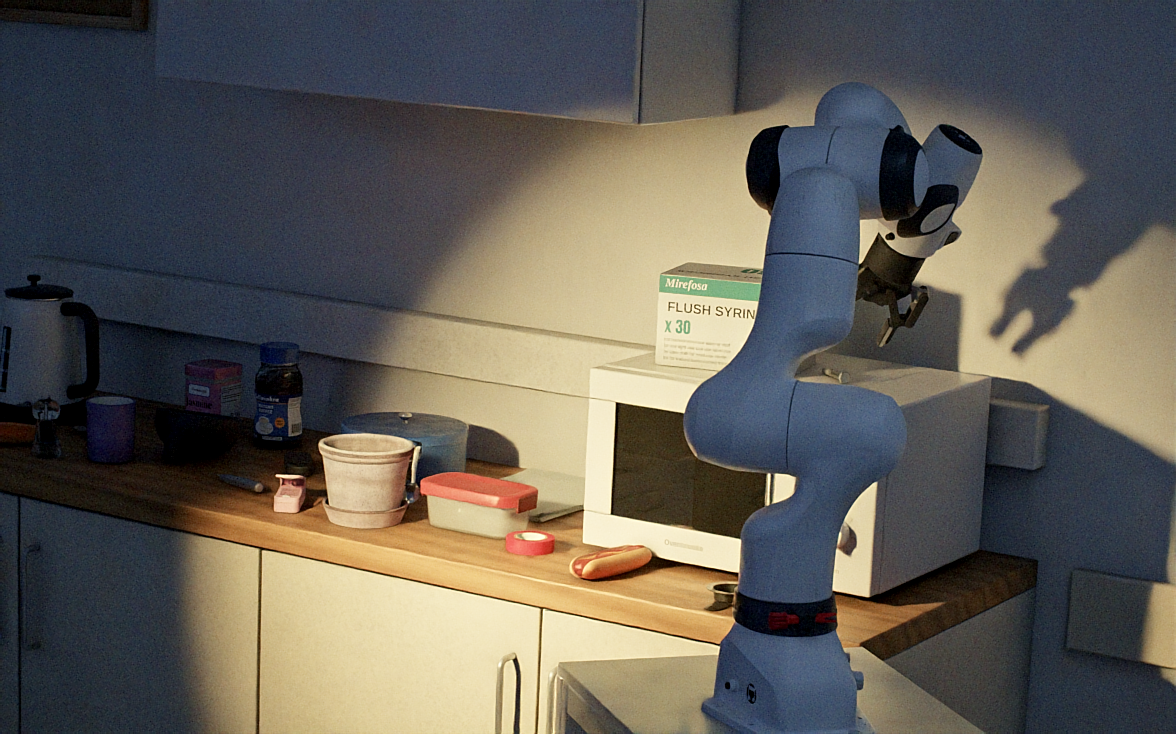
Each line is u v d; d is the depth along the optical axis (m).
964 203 4.127
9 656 4.501
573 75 4.093
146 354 5.014
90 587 4.383
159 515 4.271
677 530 3.973
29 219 5.127
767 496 3.837
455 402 4.664
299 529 4.130
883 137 3.343
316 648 4.153
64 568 4.408
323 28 4.324
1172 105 3.933
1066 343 4.068
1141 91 3.955
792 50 4.246
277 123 4.789
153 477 4.415
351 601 4.106
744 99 4.301
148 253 4.982
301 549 4.130
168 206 4.943
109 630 4.373
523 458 4.606
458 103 4.208
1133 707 4.082
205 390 4.719
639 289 4.446
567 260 4.511
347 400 4.784
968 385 4.006
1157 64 3.937
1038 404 4.092
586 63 4.079
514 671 3.965
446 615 4.016
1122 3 3.953
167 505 4.260
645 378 3.969
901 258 3.853
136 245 4.994
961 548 4.060
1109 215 4.006
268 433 4.655
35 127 5.091
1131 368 4.018
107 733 4.405
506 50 4.150
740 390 3.237
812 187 3.257
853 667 3.506
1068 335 4.065
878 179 3.319
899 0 4.140
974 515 4.084
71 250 5.080
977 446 4.060
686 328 4.028
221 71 4.443
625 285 4.458
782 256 3.253
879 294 3.921
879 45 4.167
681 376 3.975
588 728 3.370
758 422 3.226
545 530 4.188
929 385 3.982
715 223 4.357
